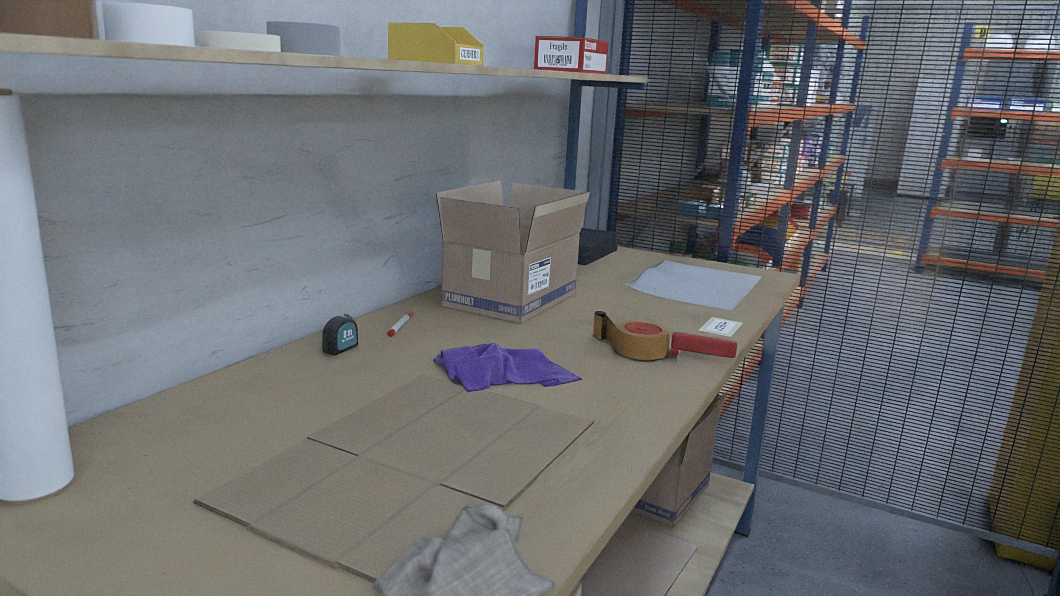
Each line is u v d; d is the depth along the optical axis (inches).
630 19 100.43
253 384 51.05
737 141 97.45
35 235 34.21
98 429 43.86
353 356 56.88
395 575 31.82
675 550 79.38
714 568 78.00
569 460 43.02
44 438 35.93
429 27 57.01
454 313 68.21
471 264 67.06
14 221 32.99
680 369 57.56
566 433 45.64
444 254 68.25
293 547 33.85
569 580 33.20
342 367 54.69
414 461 41.48
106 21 36.84
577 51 77.07
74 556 32.69
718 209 108.20
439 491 38.64
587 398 51.49
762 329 70.03
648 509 85.92
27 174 33.48
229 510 36.10
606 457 43.57
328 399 49.33
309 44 45.84
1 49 28.36
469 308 68.32
